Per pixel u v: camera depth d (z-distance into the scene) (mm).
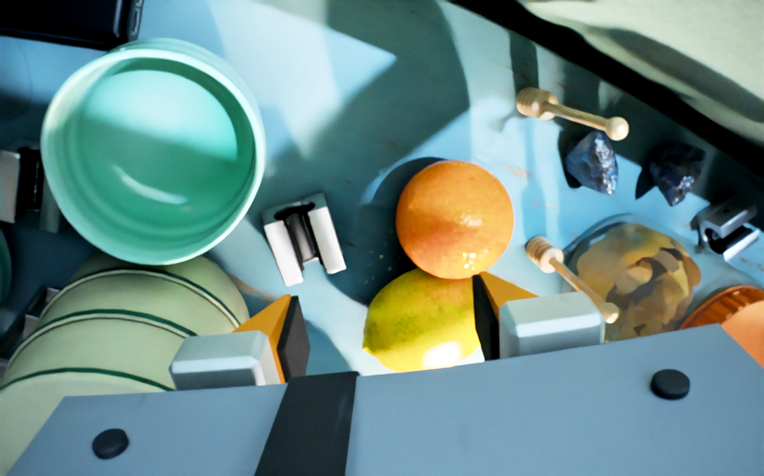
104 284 273
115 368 208
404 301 341
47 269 335
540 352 95
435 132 355
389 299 349
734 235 427
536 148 375
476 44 337
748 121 345
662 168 384
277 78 321
